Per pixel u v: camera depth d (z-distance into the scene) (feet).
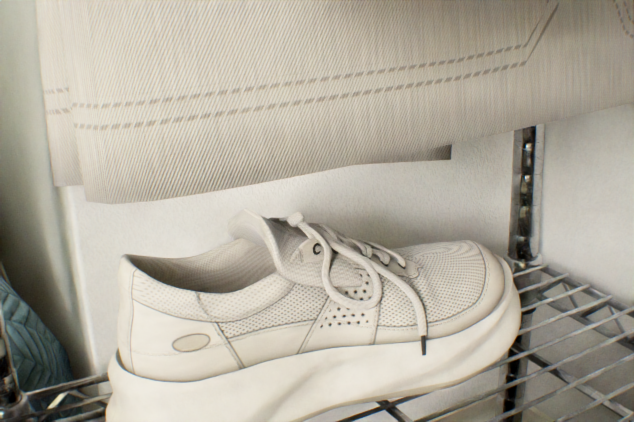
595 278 2.112
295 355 1.460
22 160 2.251
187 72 0.711
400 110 0.841
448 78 0.865
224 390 1.387
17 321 1.741
